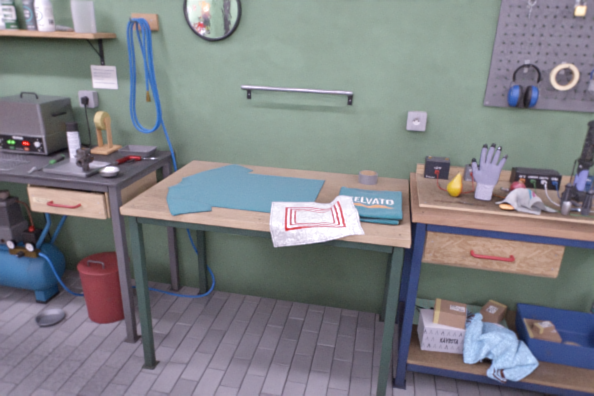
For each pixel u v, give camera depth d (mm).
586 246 1783
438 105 2263
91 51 2534
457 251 1897
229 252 2808
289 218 1878
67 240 3033
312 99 2379
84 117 2686
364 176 2306
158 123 2516
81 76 2599
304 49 2299
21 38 2592
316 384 2194
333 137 2426
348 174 2470
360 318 2701
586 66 2062
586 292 2441
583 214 1867
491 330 2192
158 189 2165
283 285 2812
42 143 2439
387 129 2354
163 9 2372
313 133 2441
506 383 2069
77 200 2194
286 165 2535
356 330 2602
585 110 2125
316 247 2675
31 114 2392
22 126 2429
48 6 2364
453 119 2272
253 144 2531
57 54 2581
